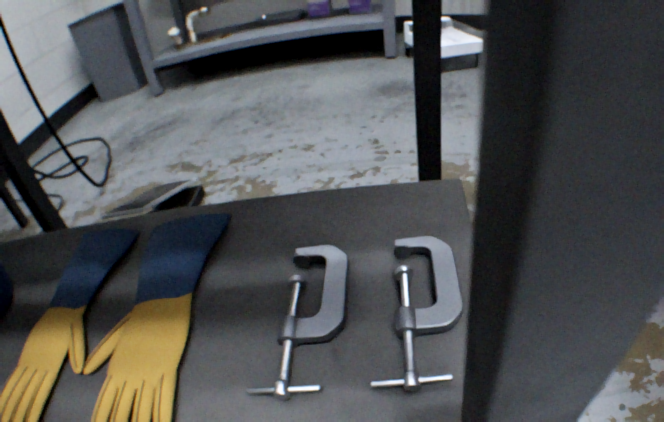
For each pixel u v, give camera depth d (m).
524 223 0.078
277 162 0.989
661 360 0.605
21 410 0.247
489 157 0.101
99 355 0.316
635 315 0.111
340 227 0.491
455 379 0.352
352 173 0.950
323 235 0.480
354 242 0.473
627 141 0.066
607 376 0.141
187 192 0.847
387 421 0.320
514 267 0.088
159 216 0.503
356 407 0.328
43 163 1.087
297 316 0.392
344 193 0.542
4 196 0.696
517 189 0.078
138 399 0.288
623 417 0.536
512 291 0.094
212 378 0.333
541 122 0.062
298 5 1.745
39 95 1.152
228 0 1.620
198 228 0.450
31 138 1.144
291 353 0.352
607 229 0.082
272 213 0.509
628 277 0.096
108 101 1.518
